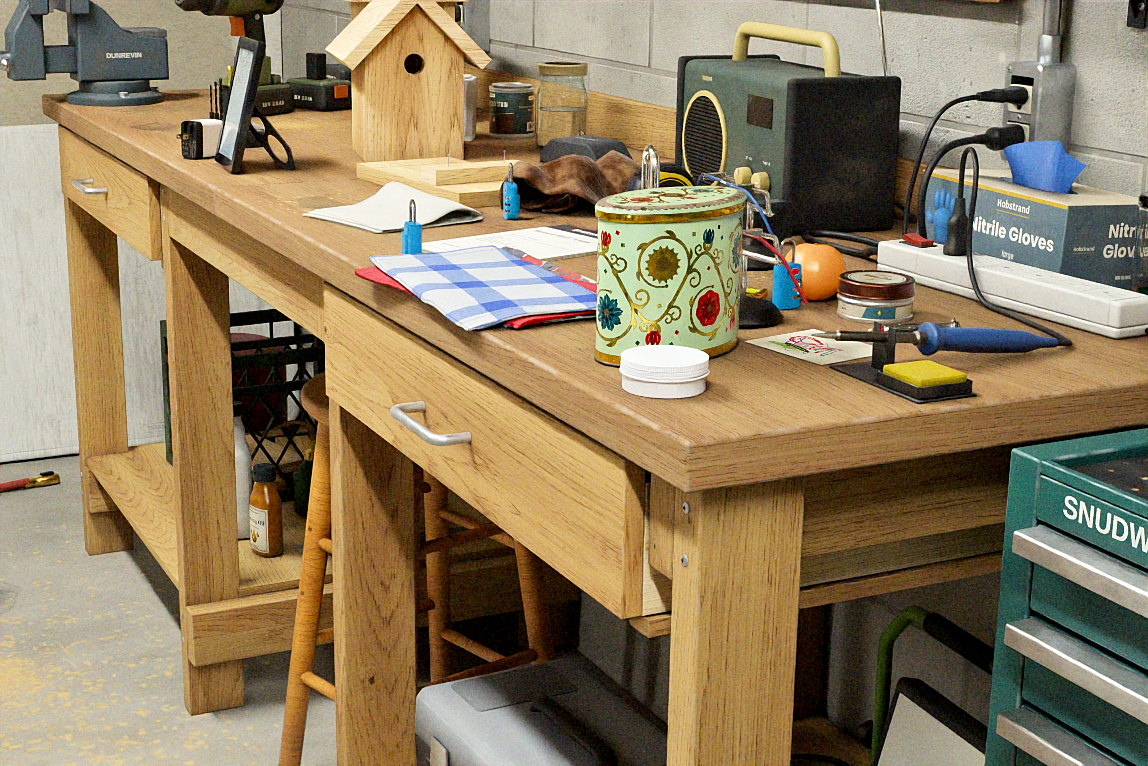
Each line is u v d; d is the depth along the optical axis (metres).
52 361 4.025
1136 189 1.749
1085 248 1.655
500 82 2.767
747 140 2.028
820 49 2.214
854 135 1.949
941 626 1.755
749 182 2.023
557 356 1.415
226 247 2.299
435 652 2.711
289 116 2.974
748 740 1.307
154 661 2.985
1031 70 1.800
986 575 2.025
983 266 1.638
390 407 1.740
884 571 1.434
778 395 1.311
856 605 2.269
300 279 2.024
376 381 1.770
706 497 1.236
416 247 1.758
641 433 1.250
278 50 4.215
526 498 1.463
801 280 1.607
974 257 1.678
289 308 2.074
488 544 2.977
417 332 1.629
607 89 2.739
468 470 1.573
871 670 2.254
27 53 3.031
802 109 1.918
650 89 2.616
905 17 2.054
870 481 1.348
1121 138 1.761
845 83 1.929
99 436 3.409
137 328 4.104
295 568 2.856
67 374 4.043
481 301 1.550
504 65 3.076
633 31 2.645
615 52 2.703
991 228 1.733
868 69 2.128
